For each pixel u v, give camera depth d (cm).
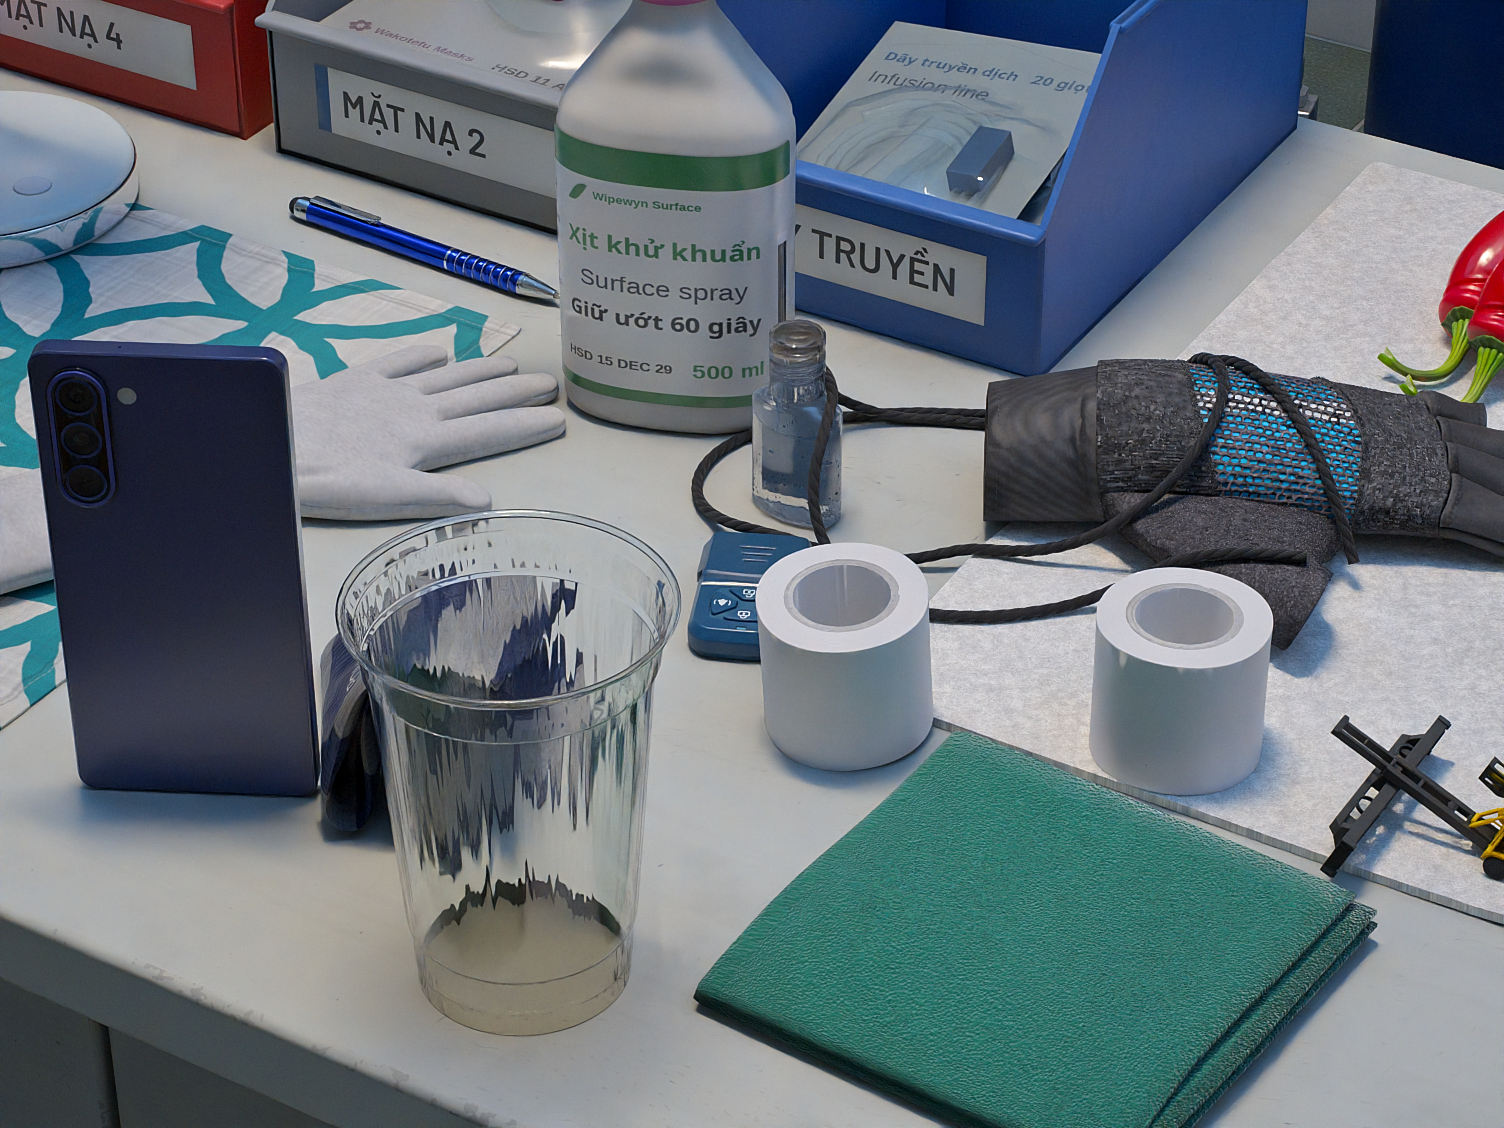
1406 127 340.4
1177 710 120.3
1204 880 116.8
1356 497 131.9
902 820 119.7
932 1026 111.8
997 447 133.1
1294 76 159.2
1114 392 133.7
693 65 133.2
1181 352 145.9
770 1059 112.2
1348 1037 113.0
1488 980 115.1
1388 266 150.7
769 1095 110.8
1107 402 133.0
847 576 124.4
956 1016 112.1
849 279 146.4
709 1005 113.7
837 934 115.0
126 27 160.8
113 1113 125.7
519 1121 109.9
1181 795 122.1
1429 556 133.6
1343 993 114.6
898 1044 111.3
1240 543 129.4
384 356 143.0
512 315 148.3
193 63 159.8
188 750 121.8
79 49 162.9
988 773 121.2
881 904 116.1
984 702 126.4
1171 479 131.3
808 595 124.3
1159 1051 110.2
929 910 115.9
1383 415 135.2
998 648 128.9
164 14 159.3
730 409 140.0
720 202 135.2
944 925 115.3
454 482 135.9
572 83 135.7
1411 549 133.9
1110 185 144.8
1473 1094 110.9
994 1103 109.2
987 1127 109.3
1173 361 135.8
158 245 152.6
